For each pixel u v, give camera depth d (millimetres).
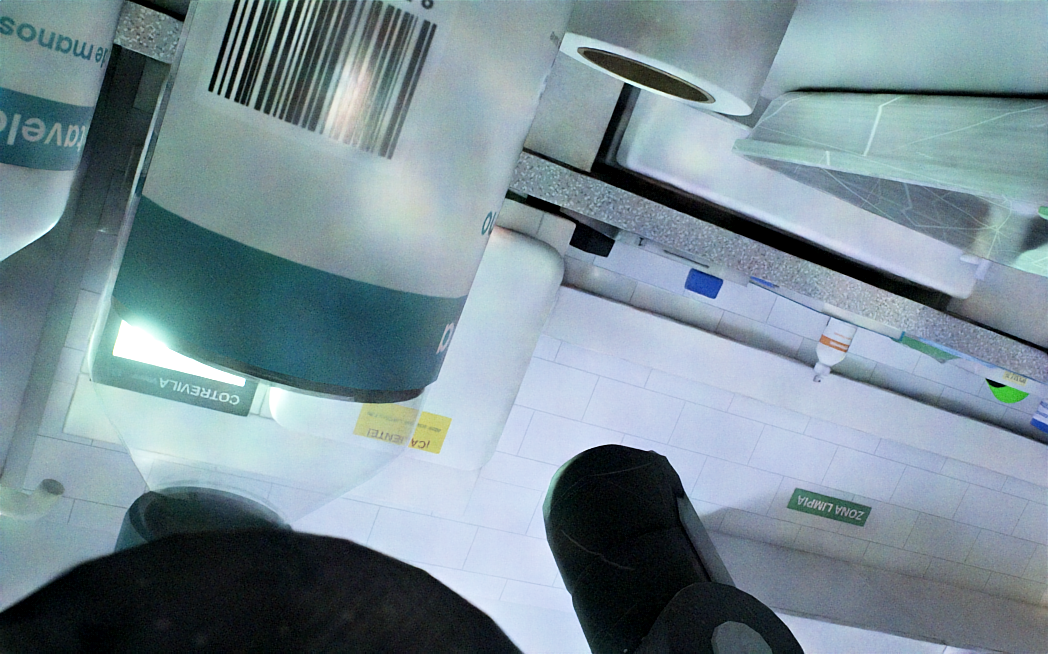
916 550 2105
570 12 141
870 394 1873
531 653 1874
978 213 334
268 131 121
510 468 1723
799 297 1227
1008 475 2063
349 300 128
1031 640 1979
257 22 120
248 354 127
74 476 1486
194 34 126
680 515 94
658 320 1674
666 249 1126
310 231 124
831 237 1063
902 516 2061
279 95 120
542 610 1851
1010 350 1198
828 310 1189
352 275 127
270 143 121
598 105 973
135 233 131
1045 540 2226
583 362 1703
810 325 1831
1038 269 323
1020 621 2087
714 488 1880
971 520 2130
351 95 120
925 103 220
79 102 208
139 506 158
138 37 791
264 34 119
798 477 1937
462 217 136
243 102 121
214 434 967
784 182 1023
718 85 179
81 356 1434
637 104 982
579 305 1617
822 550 2019
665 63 175
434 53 122
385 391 139
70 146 211
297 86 119
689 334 1703
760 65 185
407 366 140
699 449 1840
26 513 222
